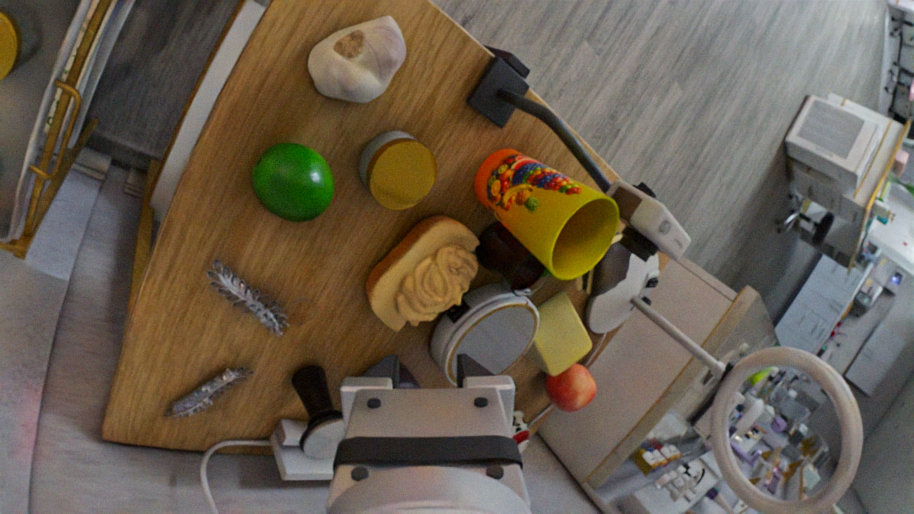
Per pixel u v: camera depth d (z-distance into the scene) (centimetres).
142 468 37.4
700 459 124.6
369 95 28.5
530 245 37.0
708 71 178.6
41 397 34.2
